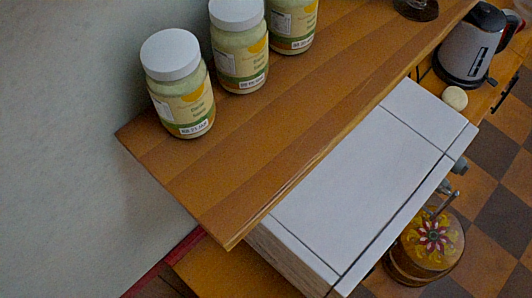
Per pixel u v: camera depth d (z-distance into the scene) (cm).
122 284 79.5
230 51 44.0
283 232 67.7
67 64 37.5
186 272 89.5
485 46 100.5
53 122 40.6
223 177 46.1
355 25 57.5
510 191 200.1
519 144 213.8
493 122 220.9
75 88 40.2
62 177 46.9
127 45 42.1
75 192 50.6
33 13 31.1
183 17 45.9
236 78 48.1
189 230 88.4
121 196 59.7
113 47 40.8
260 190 45.3
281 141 48.3
